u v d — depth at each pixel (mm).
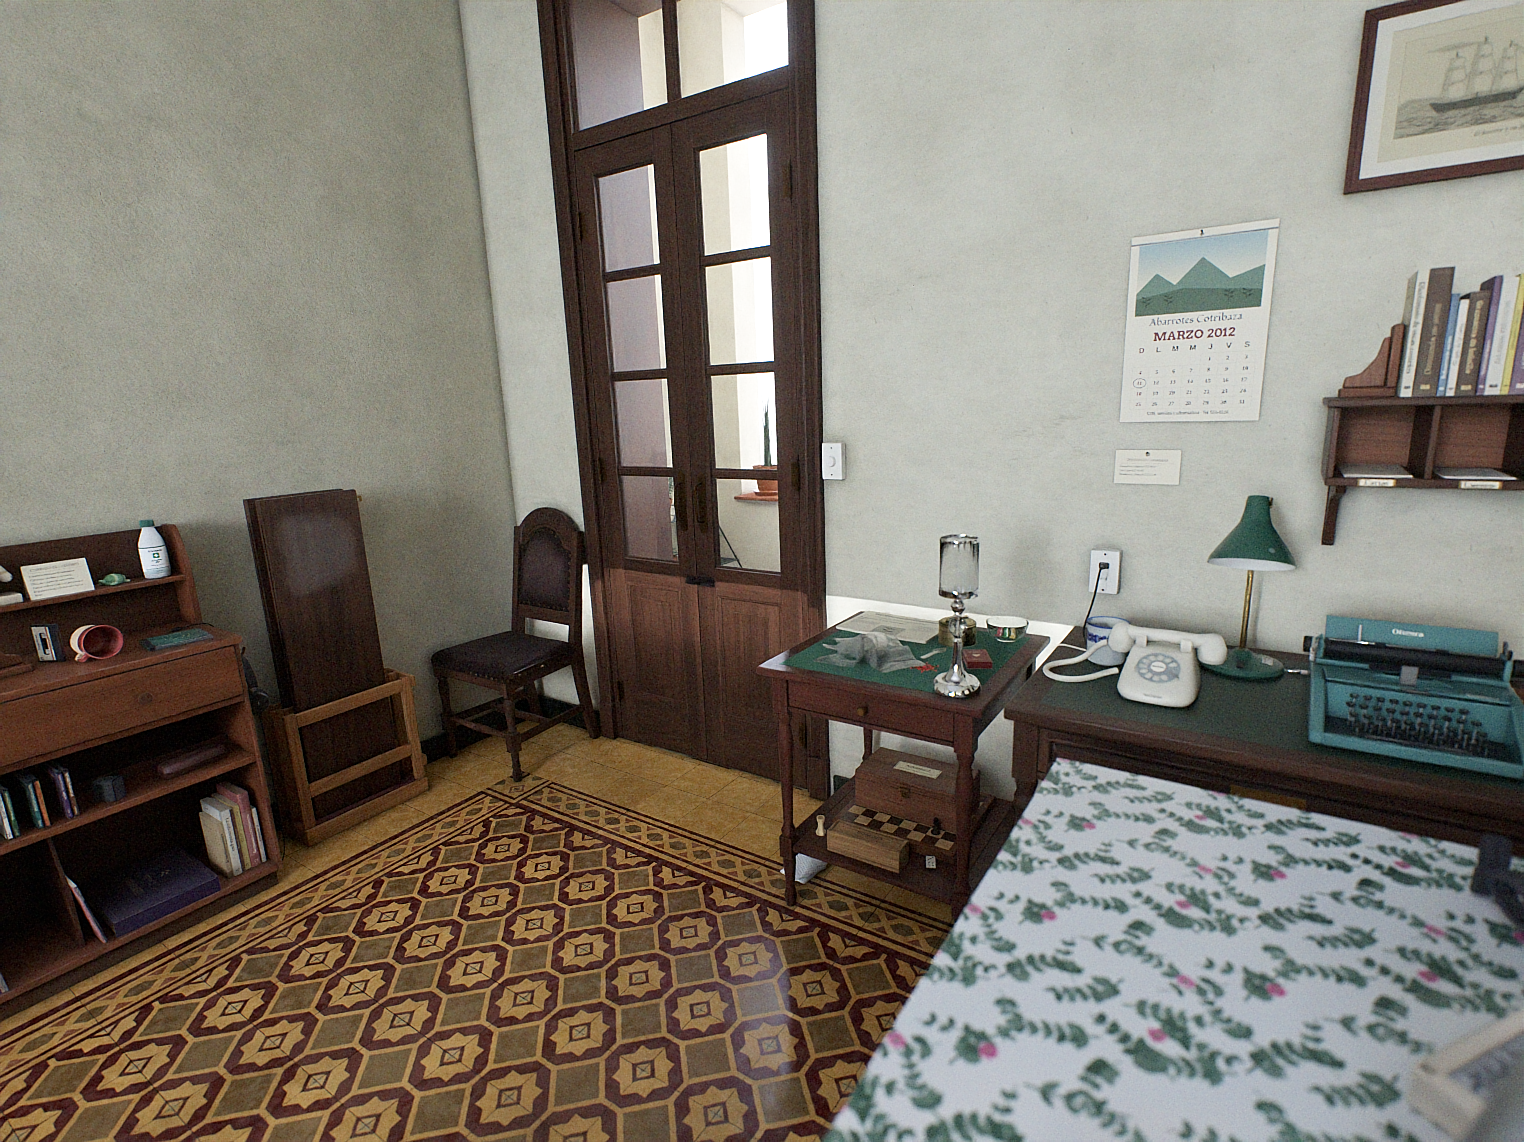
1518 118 1459
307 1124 1546
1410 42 1518
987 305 2082
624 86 2941
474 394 3144
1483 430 1564
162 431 2280
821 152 2253
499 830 2600
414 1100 1592
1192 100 1741
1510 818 1168
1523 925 859
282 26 2442
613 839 2521
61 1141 1530
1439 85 1508
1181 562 1949
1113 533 2024
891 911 2120
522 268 3034
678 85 2497
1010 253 2023
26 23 1962
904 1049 755
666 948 2009
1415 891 958
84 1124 1565
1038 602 2172
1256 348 1766
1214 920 920
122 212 2156
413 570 2992
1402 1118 666
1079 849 1071
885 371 2283
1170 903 953
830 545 2513
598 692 3309
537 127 2840
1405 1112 671
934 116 2057
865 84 2141
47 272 2038
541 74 2778
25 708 1803
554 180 2811
